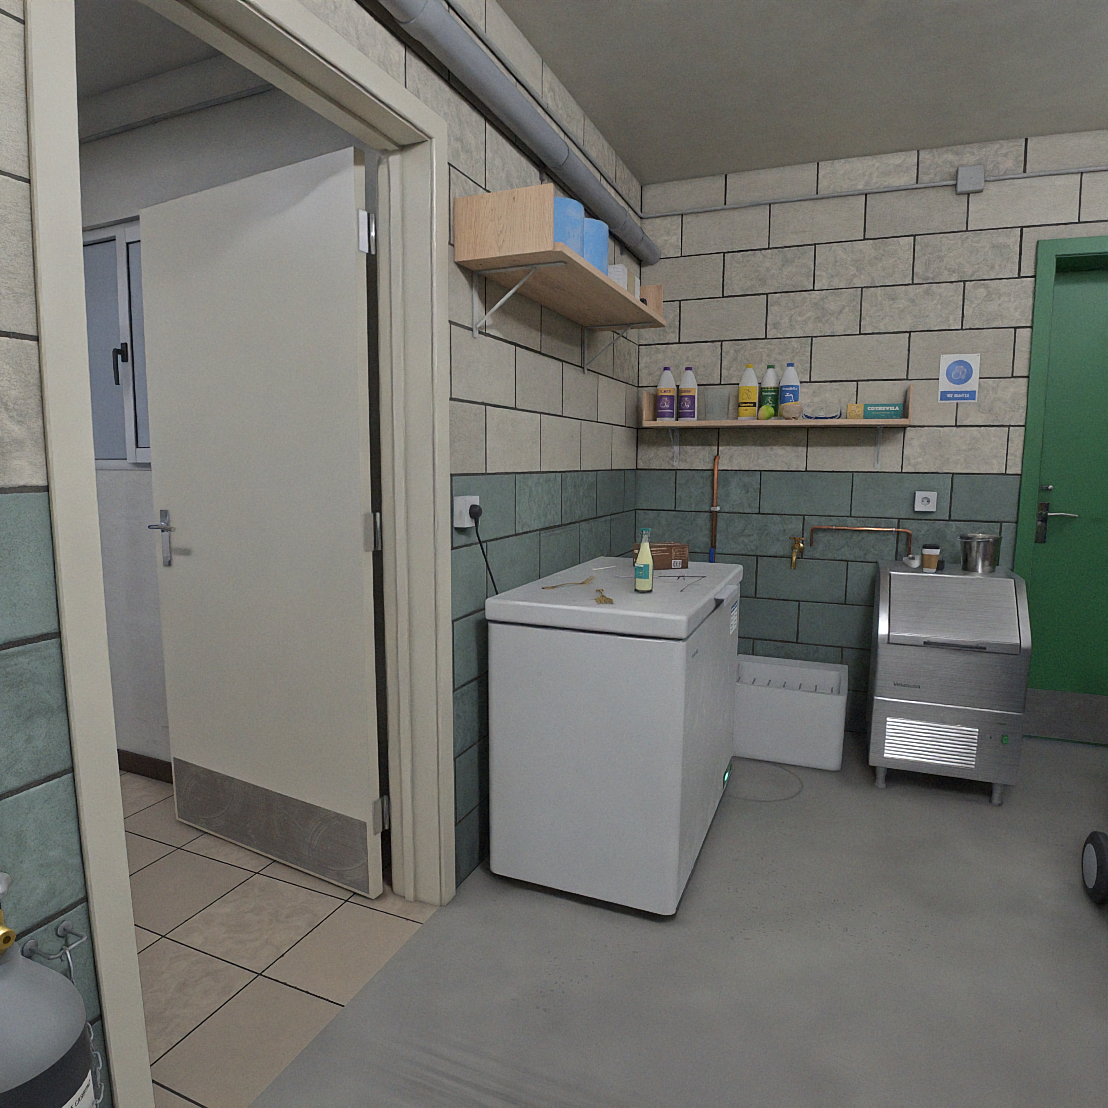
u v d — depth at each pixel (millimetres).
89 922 1039
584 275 2022
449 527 1922
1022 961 1760
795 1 1990
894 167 2990
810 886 2104
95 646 1019
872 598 3228
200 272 2085
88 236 2640
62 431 957
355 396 1846
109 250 2646
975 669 2538
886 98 2527
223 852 2268
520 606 1964
